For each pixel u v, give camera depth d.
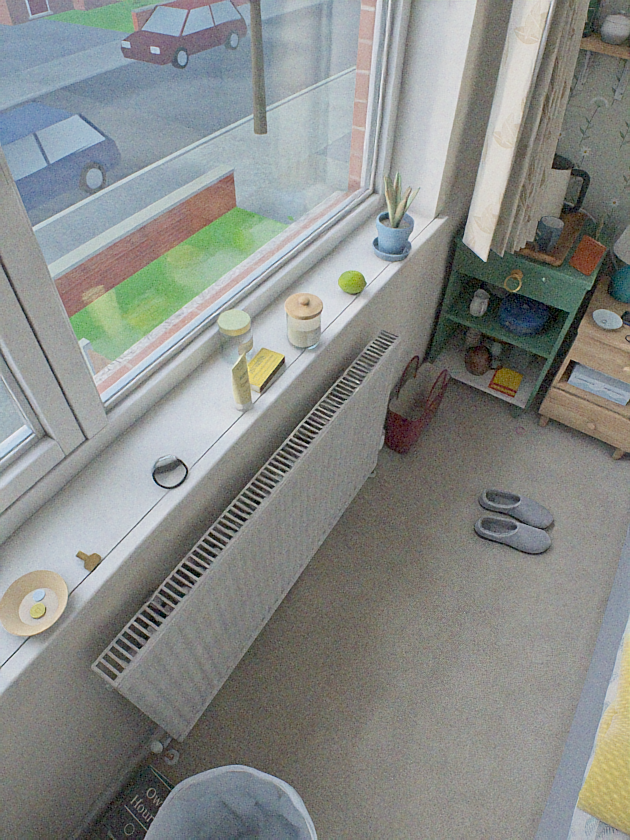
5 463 0.818
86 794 1.185
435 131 1.383
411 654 1.612
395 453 2.113
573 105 1.718
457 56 1.232
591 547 1.862
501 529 1.887
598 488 2.028
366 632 1.653
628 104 1.628
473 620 1.685
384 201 1.591
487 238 1.503
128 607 0.980
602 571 1.803
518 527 1.820
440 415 2.250
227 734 1.453
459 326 2.469
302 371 1.129
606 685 1.353
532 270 1.738
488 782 1.389
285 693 1.530
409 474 2.049
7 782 0.864
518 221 1.503
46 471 0.871
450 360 2.316
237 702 1.509
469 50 1.225
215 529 1.173
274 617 1.676
